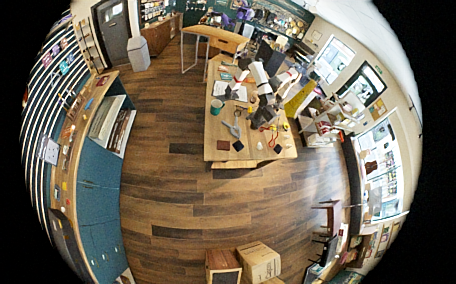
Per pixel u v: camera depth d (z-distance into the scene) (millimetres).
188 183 1329
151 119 1596
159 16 1915
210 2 2590
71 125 432
